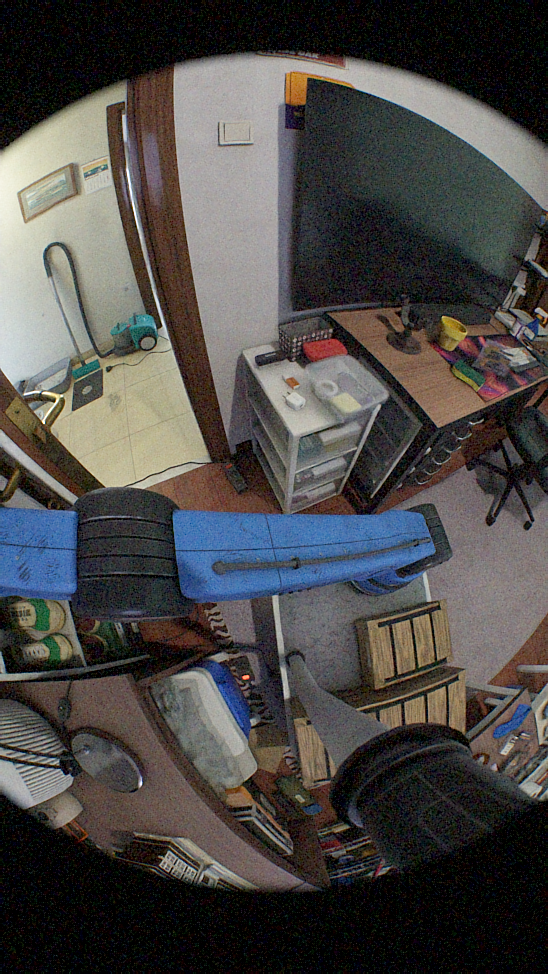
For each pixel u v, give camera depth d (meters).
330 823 0.417
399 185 0.386
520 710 0.396
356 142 0.256
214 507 1.258
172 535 0.229
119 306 1.656
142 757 0.238
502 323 1.000
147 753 0.246
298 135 0.270
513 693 0.483
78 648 0.527
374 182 0.379
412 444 0.722
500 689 0.567
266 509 1.257
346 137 0.242
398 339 0.756
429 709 0.464
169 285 0.570
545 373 0.806
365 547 0.354
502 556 1.102
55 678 0.573
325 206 0.442
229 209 0.448
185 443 1.427
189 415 1.520
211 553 0.237
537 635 0.847
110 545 0.184
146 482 1.313
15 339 1.286
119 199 0.896
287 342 0.779
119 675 0.324
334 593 0.822
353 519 0.370
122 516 0.200
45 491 0.457
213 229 0.486
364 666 0.667
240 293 0.695
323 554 0.308
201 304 0.676
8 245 0.643
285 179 0.401
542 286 1.265
